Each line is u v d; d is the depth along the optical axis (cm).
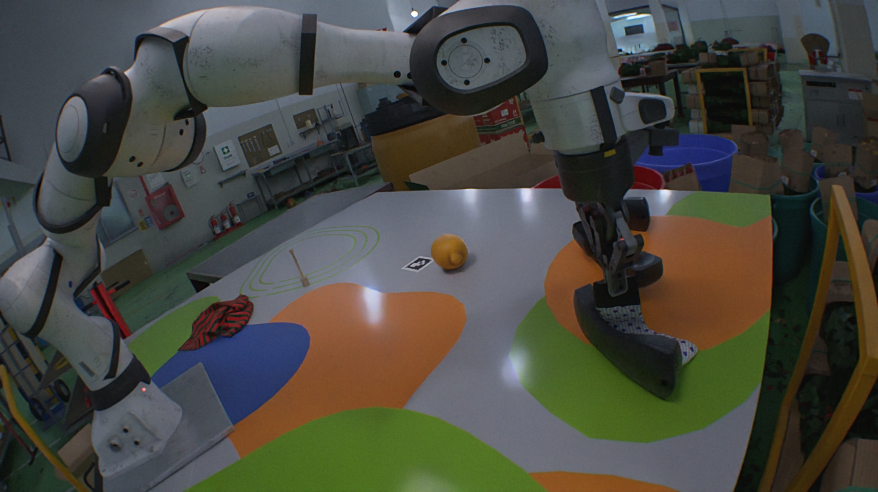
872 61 184.5
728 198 67.9
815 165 128.4
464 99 28.7
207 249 635.9
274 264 123.8
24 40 354.8
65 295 39.4
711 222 62.5
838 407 25.3
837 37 230.3
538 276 67.5
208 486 40.9
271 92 33.5
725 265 50.1
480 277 74.0
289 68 33.1
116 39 505.6
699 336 40.6
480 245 87.3
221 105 33.6
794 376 67.2
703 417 30.6
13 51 342.0
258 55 29.8
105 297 133.9
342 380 57.1
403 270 87.8
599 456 32.3
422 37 27.7
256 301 98.4
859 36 185.4
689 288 49.3
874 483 14.4
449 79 28.0
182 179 652.9
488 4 26.4
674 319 45.2
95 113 25.6
